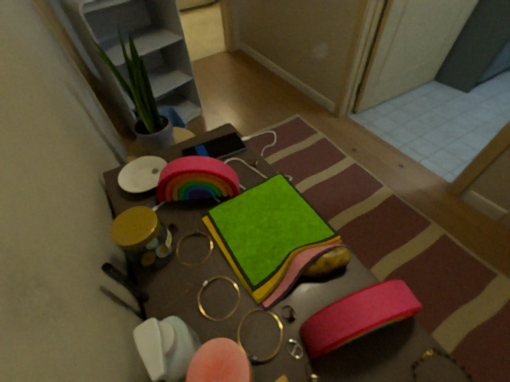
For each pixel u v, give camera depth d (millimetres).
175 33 1703
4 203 237
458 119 1902
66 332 230
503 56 1935
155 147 1073
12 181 266
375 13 1475
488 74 1998
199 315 405
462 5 1771
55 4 1394
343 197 1500
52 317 222
